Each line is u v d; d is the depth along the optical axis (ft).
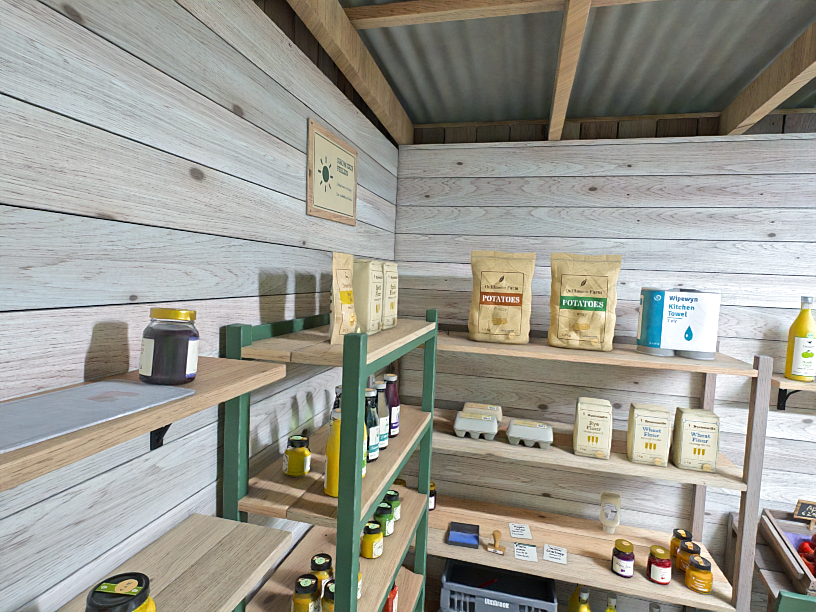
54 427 1.416
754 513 4.398
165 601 2.016
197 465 2.754
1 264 1.665
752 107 4.865
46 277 1.822
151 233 2.312
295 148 3.682
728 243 5.525
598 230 5.874
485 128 6.407
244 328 2.847
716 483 4.470
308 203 3.874
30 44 1.718
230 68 2.830
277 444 3.663
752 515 4.404
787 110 5.733
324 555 3.467
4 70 1.640
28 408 1.584
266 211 3.307
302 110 3.731
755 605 5.676
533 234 6.073
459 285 6.355
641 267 5.774
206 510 2.861
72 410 1.582
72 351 1.945
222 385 2.028
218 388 1.981
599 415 4.841
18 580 1.794
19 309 1.735
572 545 5.430
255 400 3.317
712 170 5.524
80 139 1.925
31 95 1.731
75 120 1.926
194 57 2.530
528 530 5.691
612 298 5.007
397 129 5.875
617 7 4.081
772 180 5.380
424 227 6.431
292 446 3.252
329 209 4.281
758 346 5.509
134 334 2.248
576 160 5.892
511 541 5.452
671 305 4.842
